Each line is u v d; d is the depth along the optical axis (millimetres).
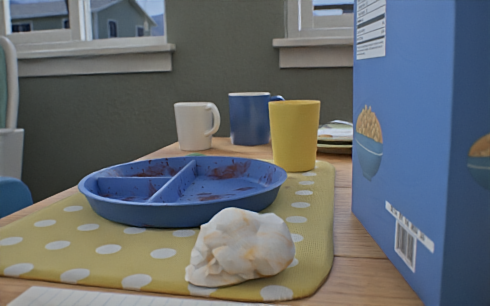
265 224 274
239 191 473
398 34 276
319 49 1247
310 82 1280
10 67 1169
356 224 380
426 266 240
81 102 1449
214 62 1331
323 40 1205
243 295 256
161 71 1372
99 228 380
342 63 1240
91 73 1412
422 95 241
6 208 729
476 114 208
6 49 1176
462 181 213
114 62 1388
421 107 243
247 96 803
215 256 257
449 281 222
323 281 275
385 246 313
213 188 488
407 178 268
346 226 376
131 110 1415
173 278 280
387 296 255
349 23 1303
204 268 268
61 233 367
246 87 1323
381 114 317
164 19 1417
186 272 275
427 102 235
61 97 1462
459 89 206
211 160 557
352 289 265
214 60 1330
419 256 250
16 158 1142
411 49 255
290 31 1338
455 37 202
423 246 244
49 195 1536
